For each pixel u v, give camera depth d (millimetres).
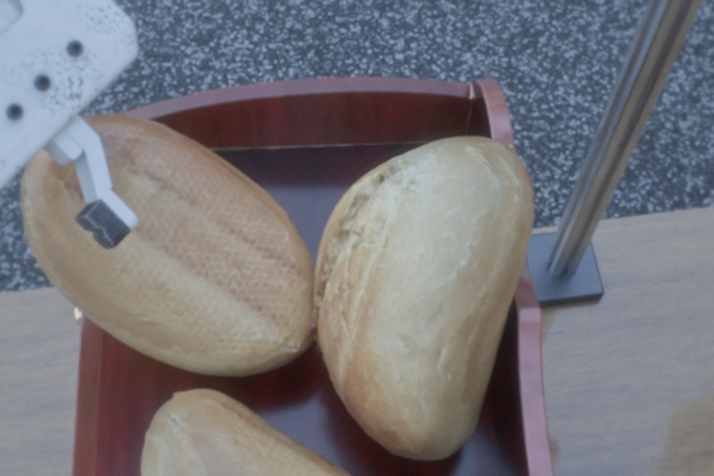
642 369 855
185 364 501
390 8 1949
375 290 425
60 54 400
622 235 905
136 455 519
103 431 523
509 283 434
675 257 897
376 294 425
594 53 1913
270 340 489
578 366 855
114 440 522
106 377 535
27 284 1710
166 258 478
